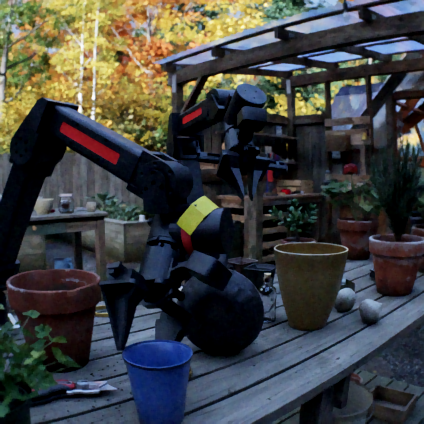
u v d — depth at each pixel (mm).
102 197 6959
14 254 734
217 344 669
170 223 579
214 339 667
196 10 27918
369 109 4598
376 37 2562
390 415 1179
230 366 653
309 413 644
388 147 4651
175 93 4302
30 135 636
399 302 939
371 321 807
